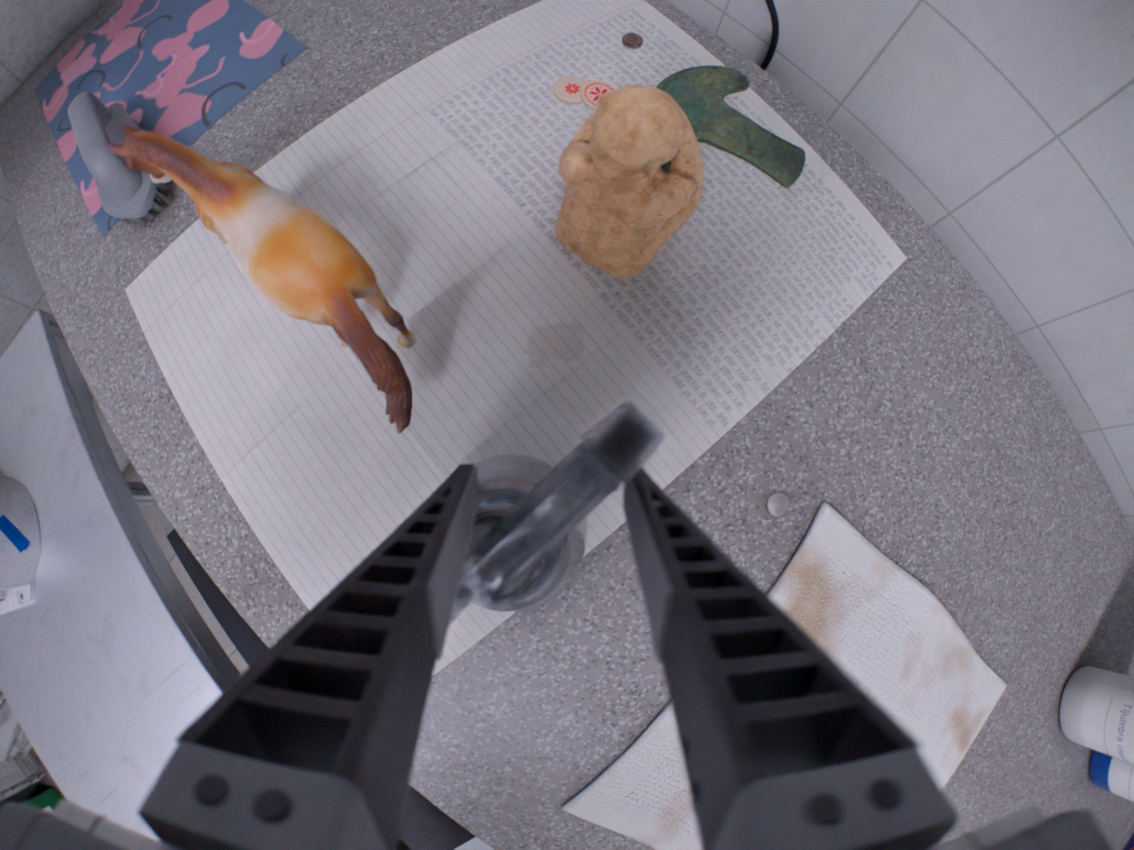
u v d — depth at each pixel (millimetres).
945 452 368
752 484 352
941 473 365
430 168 364
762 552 347
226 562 318
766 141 387
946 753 331
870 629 341
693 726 73
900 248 388
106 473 462
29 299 597
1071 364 393
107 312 331
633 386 353
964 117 323
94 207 340
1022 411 380
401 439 338
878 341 374
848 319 374
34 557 411
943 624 344
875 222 388
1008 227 364
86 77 356
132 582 430
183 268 340
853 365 369
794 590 339
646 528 118
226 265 343
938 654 342
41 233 333
